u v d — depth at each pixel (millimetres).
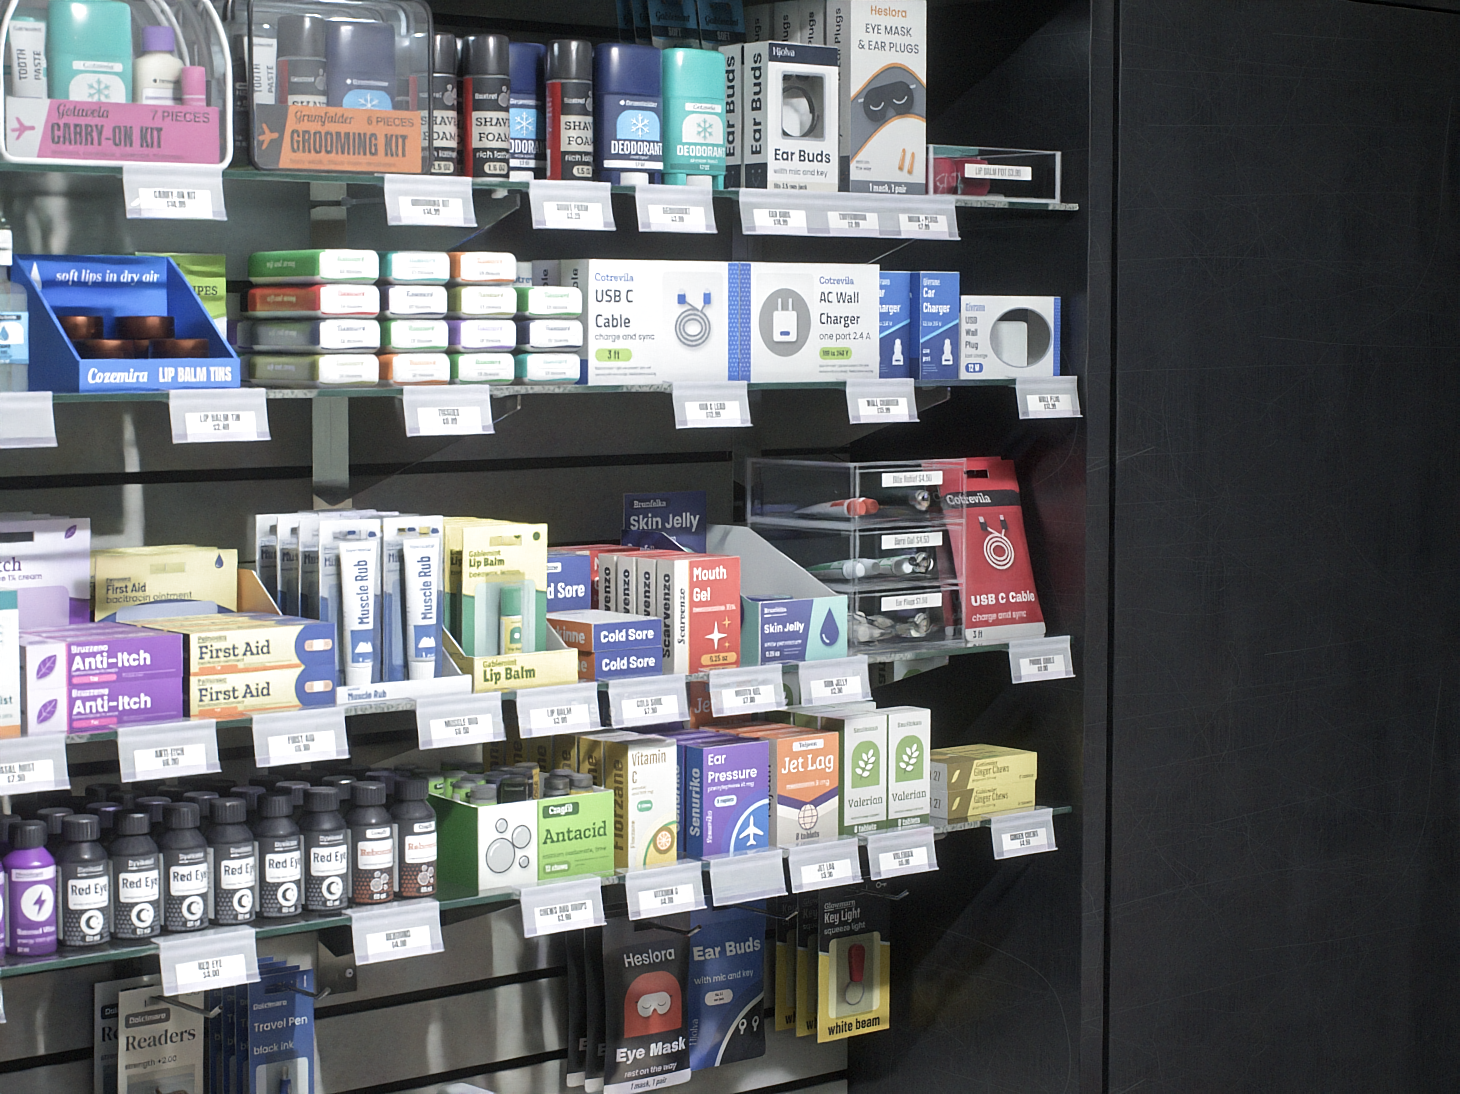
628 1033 2523
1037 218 2560
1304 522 2725
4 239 1893
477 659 2159
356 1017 2442
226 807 2033
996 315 2485
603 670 2232
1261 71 2647
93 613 2140
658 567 2291
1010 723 2616
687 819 2323
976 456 2634
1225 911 2685
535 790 2303
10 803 2225
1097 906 2571
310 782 2169
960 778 2497
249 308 2123
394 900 2348
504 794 2236
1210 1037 2682
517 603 2193
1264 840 2715
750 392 2672
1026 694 2599
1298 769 2741
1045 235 2553
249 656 2030
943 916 2697
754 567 2483
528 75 2206
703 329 2277
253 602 2168
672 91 2250
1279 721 2719
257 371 2120
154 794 2126
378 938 2088
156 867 1996
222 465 2328
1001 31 2582
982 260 2615
